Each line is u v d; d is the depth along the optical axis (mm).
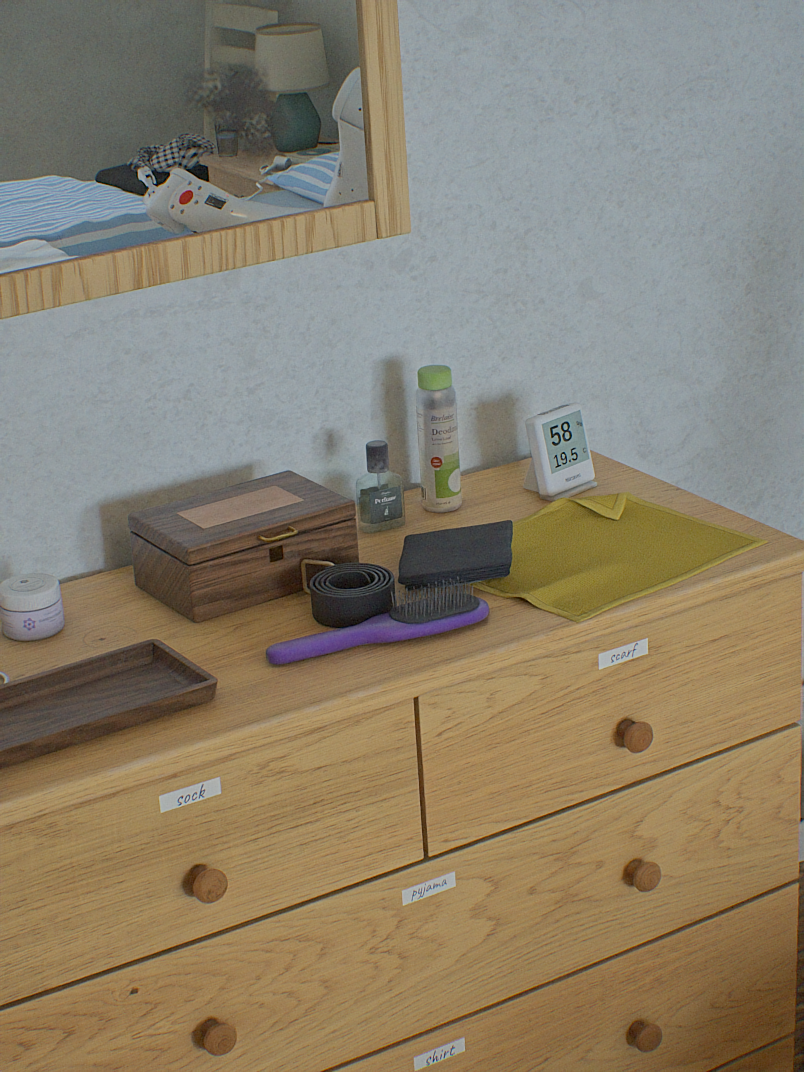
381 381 2530
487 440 2632
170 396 2391
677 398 2770
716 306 2762
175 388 2392
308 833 2093
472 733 2165
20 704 2069
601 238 2638
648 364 2730
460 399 2595
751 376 2826
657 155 2648
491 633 2171
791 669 2376
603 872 2312
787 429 2885
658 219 2676
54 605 2222
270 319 2430
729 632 2311
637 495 2504
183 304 2368
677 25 2610
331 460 2524
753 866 2432
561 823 2260
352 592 2197
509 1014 2299
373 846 2139
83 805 1953
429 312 2538
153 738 1997
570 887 2293
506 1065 2318
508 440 2648
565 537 2395
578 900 2304
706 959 2435
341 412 2513
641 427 2752
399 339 2527
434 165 2486
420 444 2471
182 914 2042
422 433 2462
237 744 2005
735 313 2782
